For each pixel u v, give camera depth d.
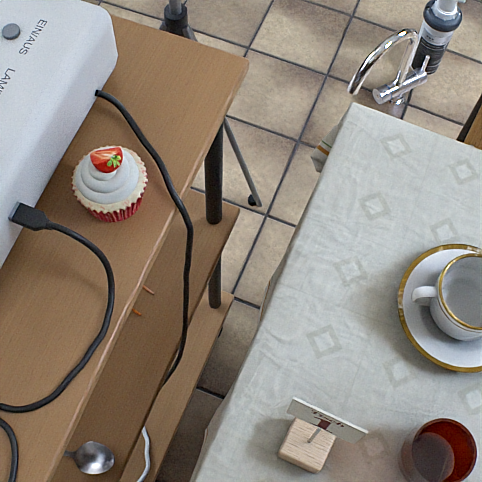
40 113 0.637
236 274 1.607
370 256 0.827
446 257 0.809
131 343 1.031
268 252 1.628
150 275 1.070
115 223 0.705
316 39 1.850
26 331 0.663
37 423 0.632
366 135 0.886
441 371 0.779
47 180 0.689
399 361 0.782
